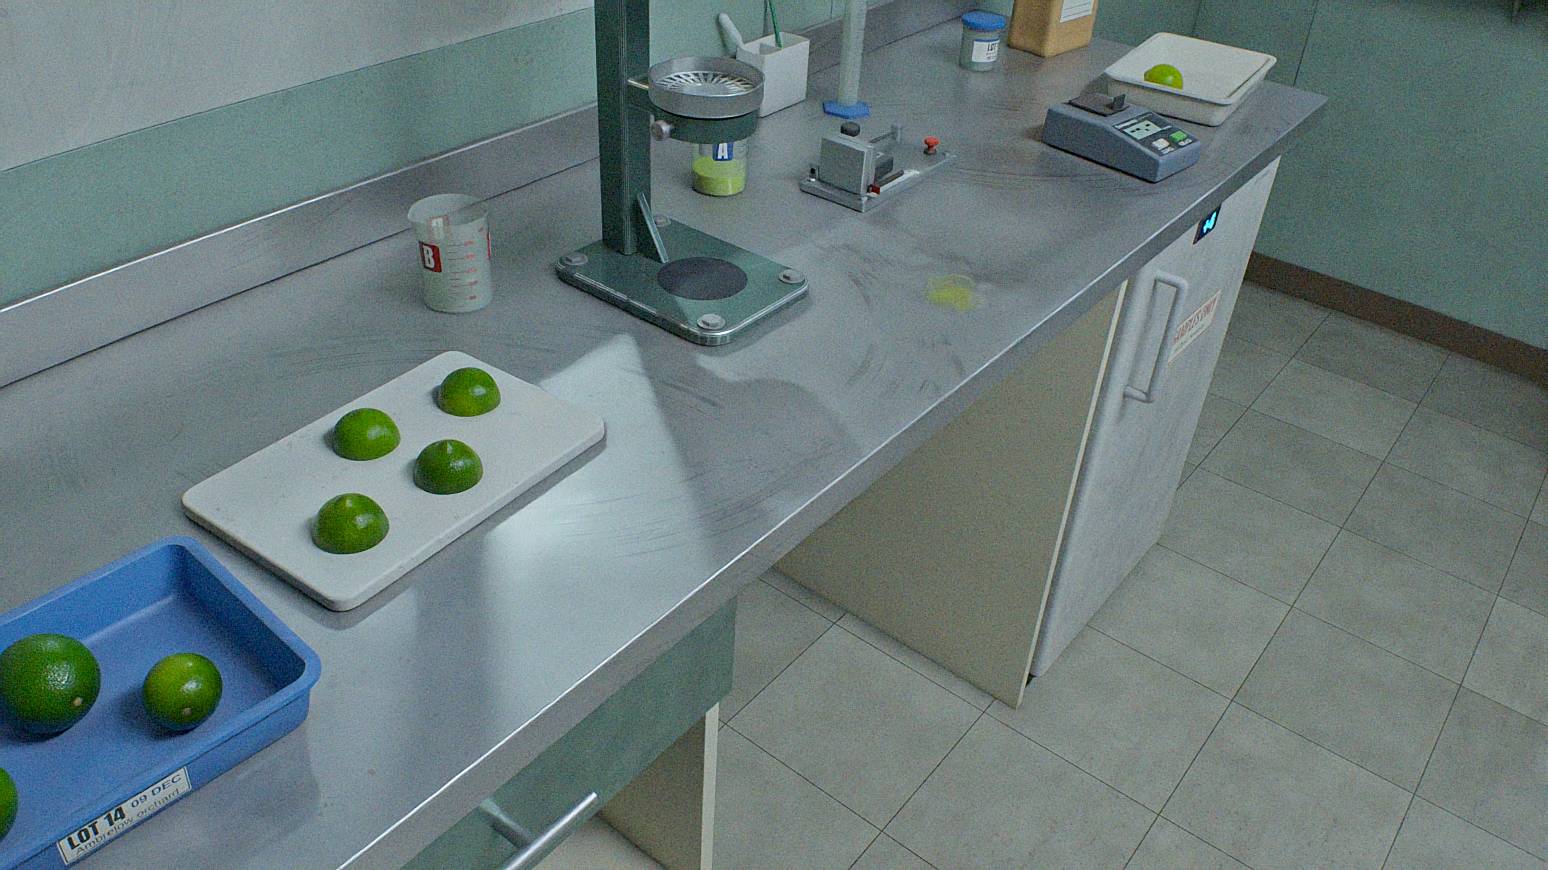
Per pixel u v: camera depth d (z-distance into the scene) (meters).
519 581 0.857
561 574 0.865
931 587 1.961
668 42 1.540
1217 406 2.734
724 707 1.931
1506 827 1.793
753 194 1.432
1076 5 1.894
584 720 0.858
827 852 1.719
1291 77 2.971
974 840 1.746
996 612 1.891
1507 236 2.802
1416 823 1.797
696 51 1.589
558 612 0.833
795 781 1.818
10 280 1.010
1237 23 3.000
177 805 0.690
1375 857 1.744
